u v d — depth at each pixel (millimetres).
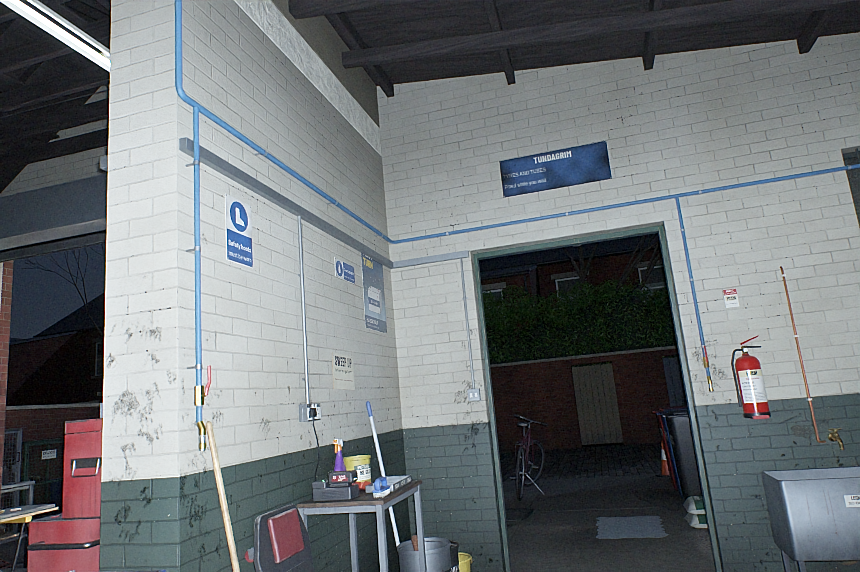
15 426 8920
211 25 2623
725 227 3973
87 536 2286
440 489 4211
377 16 3955
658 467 9091
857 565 3468
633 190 4182
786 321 3779
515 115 4520
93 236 5389
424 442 4299
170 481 2042
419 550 3138
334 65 4026
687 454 5938
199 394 2112
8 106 4547
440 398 4319
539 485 8278
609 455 11127
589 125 4347
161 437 2081
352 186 4042
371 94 4736
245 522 2368
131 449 2107
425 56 4021
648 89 4270
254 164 2817
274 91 3120
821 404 3651
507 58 4211
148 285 2204
